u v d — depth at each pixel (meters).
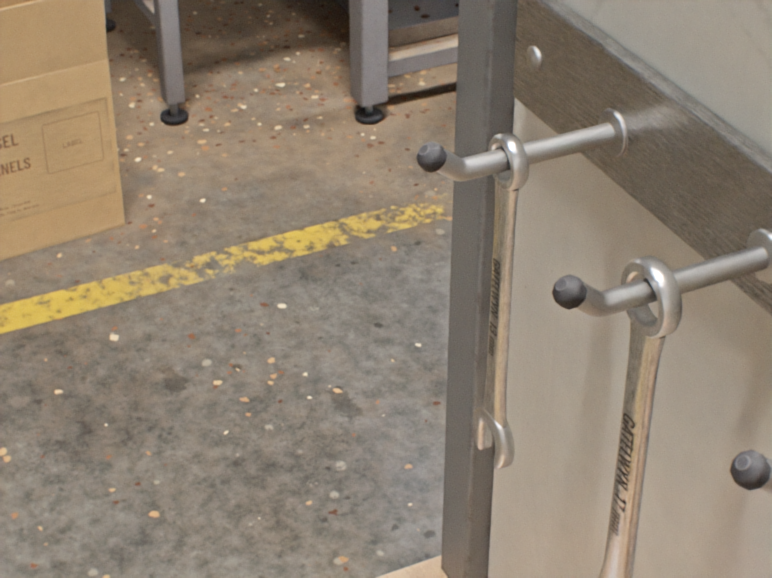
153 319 2.758
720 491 0.718
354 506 2.368
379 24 3.210
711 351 0.696
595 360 0.796
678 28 0.658
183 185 3.129
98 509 2.360
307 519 2.344
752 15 0.610
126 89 3.464
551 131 0.778
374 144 3.265
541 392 0.861
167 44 3.230
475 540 0.974
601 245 0.762
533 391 0.869
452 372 0.927
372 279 2.861
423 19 3.750
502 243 0.705
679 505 0.755
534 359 0.858
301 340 2.709
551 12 0.730
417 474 2.427
